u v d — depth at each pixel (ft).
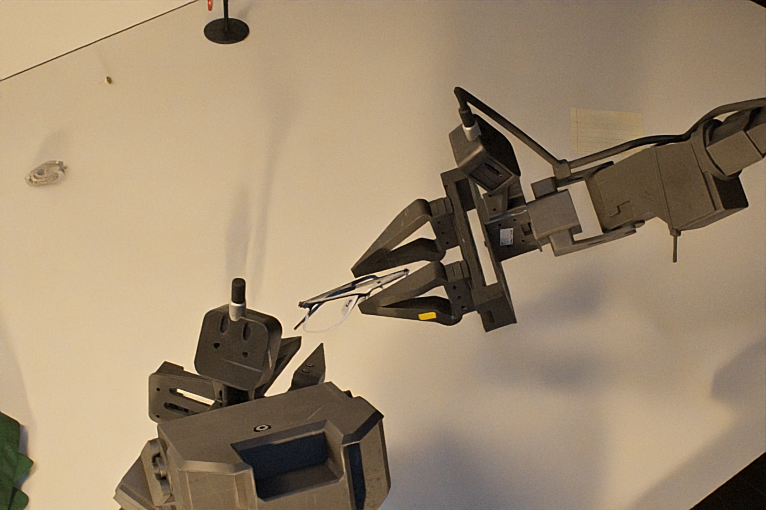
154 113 5.728
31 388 4.680
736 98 5.905
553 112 5.804
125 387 4.695
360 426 2.489
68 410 4.618
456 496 4.416
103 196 5.364
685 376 4.797
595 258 5.196
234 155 5.555
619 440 4.592
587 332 4.930
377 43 6.112
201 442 2.505
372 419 2.519
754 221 5.364
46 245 5.166
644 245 5.253
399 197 5.406
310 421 2.531
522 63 6.038
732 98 5.905
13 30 5.785
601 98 5.880
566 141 5.673
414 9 6.303
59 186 5.397
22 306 4.945
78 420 4.590
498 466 4.504
